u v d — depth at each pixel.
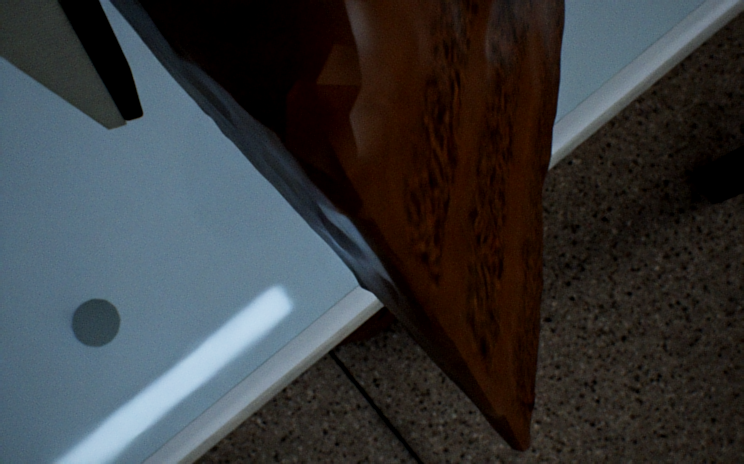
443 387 0.936
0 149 0.210
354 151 0.051
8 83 0.212
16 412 0.201
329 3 0.054
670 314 0.938
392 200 0.056
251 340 0.201
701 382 0.926
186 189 0.206
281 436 0.935
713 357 0.930
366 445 0.930
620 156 0.964
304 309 0.201
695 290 0.940
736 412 0.921
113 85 0.083
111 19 0.213
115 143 0.209
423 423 0.931
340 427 0.934
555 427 0.926
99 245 0.205
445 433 0.929
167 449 0.198
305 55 0.053
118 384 0.201
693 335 0.934
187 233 0.205
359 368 0.942
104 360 0.201
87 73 0.079
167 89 0.210
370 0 0.055
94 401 0.200
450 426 0.930
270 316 0.201
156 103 0.210
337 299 0.201
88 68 0.078
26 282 0.205
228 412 0.199
